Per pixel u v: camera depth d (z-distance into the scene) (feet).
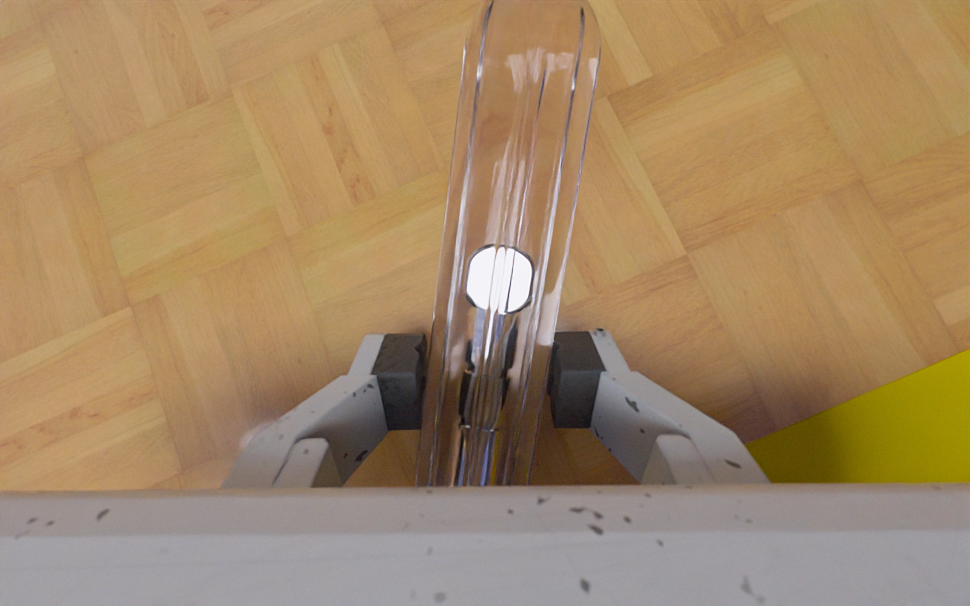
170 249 0.393
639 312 0.358
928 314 0.343
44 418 0.383
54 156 0.412
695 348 0.352
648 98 0.378
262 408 0.370
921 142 0.358
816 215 0.357
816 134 0.365
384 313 0.373
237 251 0.388
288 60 0.406
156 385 0.379
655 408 0.218
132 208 0.400
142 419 0.376
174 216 0.396
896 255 0.349
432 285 0.373
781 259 0.355
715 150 0.369
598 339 0.283
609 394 0.249
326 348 0.373
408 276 0.375
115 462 0.374
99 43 0.422
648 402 0.223
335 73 0.402
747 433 0.342
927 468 0.330
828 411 0.339
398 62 0.398
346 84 0.400
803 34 0.376
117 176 0.405
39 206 0.407
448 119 0.389
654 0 0.388
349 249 0.381
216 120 0.404
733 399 0.345
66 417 0.381
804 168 0.362
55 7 0.431
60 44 0.425
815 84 0.370
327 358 0.371
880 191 0.356
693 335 0.353
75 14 0.428
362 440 0.257
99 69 0.419
